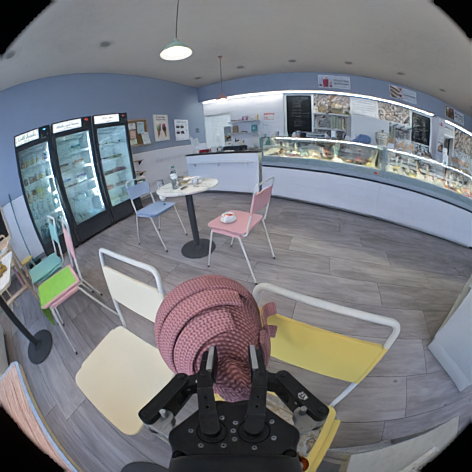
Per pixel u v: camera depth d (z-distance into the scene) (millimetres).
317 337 332
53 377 485
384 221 2404
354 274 1478
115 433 361
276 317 377
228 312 198
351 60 2267
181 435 58
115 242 2235
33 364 456
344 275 1486
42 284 762
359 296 1241
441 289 1019
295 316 1174
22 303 937
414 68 1415
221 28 1645
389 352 752
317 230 2266
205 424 65
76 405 404
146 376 446
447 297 909
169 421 71
